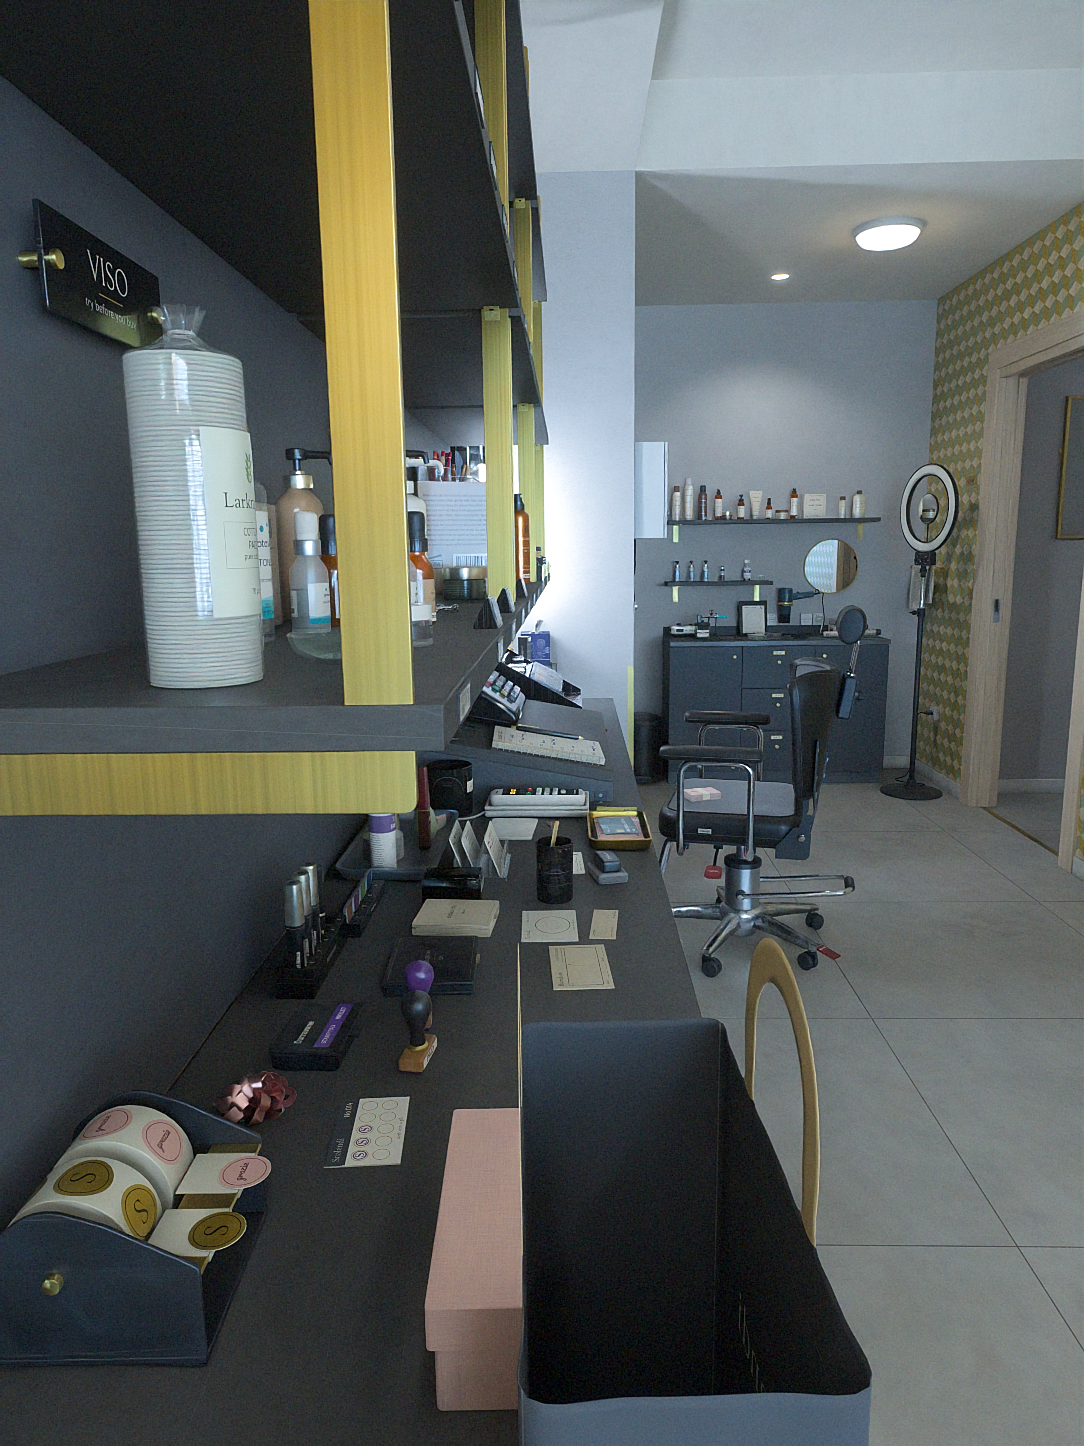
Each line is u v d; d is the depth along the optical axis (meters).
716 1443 0.246
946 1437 1.440
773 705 5.257
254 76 0.571
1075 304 3.814
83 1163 0.547
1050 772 5.081
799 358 5.311
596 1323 0.464
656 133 3.354
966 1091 2.345
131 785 0.445
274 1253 0.604
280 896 1.095
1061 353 3.925
